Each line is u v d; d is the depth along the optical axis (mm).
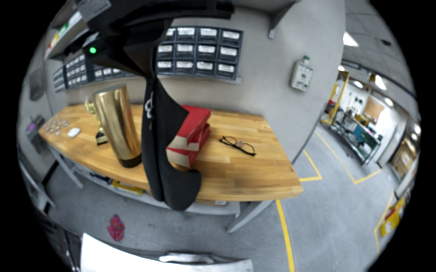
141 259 114
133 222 727
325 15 264
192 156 321
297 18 338
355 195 1009
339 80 4009
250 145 418
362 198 906
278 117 697
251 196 279
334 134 2915
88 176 665
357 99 2941
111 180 730
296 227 836
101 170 252
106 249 94
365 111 2566
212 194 270
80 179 802
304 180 1366
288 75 541
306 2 253
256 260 605
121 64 71
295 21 352
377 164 1713
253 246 721
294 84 534
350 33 708
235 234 818
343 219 750
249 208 501
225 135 472
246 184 298
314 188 1245
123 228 633
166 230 763
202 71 398
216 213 739
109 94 163
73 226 326
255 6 318
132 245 548
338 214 839
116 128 204
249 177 318
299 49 445
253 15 371
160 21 52
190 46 355
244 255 652
